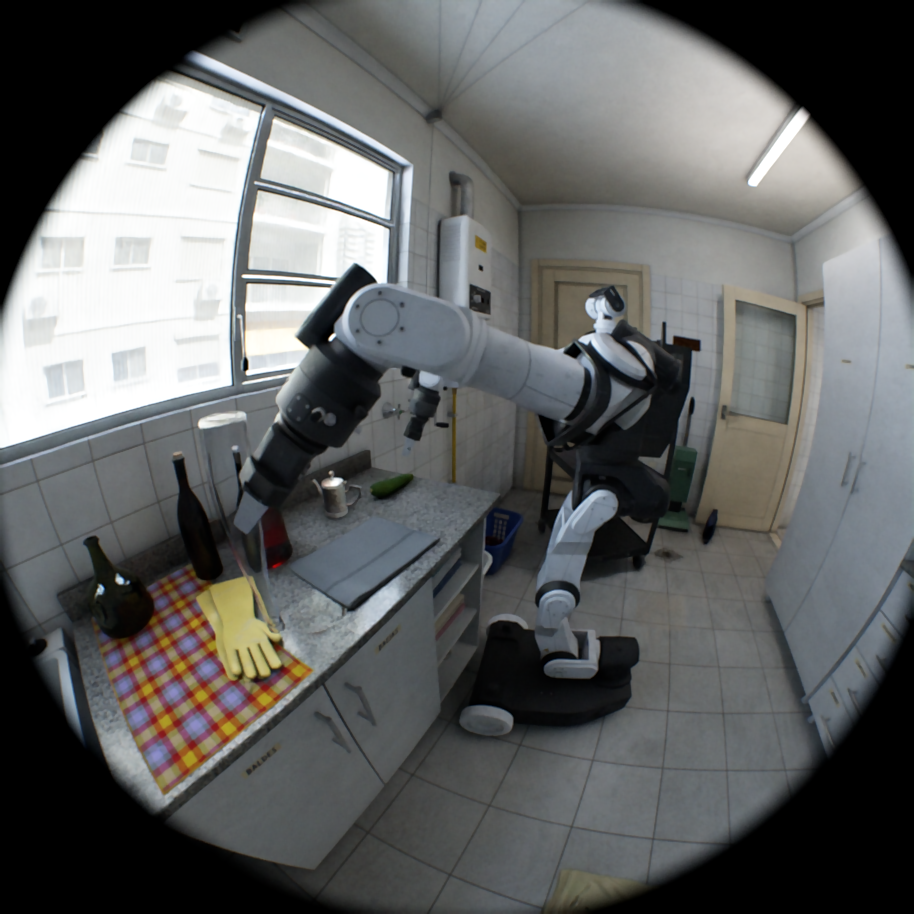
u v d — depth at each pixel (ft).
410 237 4.396
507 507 9.712
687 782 1.901
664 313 7.678
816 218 3.398
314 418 0.860
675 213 6.461
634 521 8.644
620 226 7.411
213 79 1.118
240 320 2.561
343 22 1.458
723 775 1.782
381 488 3.472
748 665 3.302
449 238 4.959
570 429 1.184
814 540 3.269
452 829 1.865
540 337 9.459
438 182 4.663
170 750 0.648
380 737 2.096
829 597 2.450
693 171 4.173
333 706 1.578
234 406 2.551
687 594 5.470
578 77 2.490
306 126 2.312
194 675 1.116
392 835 1.734
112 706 0.679
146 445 1.768
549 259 8.603
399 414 4.595
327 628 1.743
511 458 10.578
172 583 1.767
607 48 1.773
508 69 2.541
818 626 2.469
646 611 5.252
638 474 2.638
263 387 3.009
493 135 4.555
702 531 7.733
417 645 2.549
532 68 2.460
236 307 2.479
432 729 3.292
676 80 1.939
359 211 3.607
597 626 5.090
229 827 0.653
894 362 1.595
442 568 3.435
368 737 1.932
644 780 2.139
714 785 1.711
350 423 1.024
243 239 2.304
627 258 7.658
